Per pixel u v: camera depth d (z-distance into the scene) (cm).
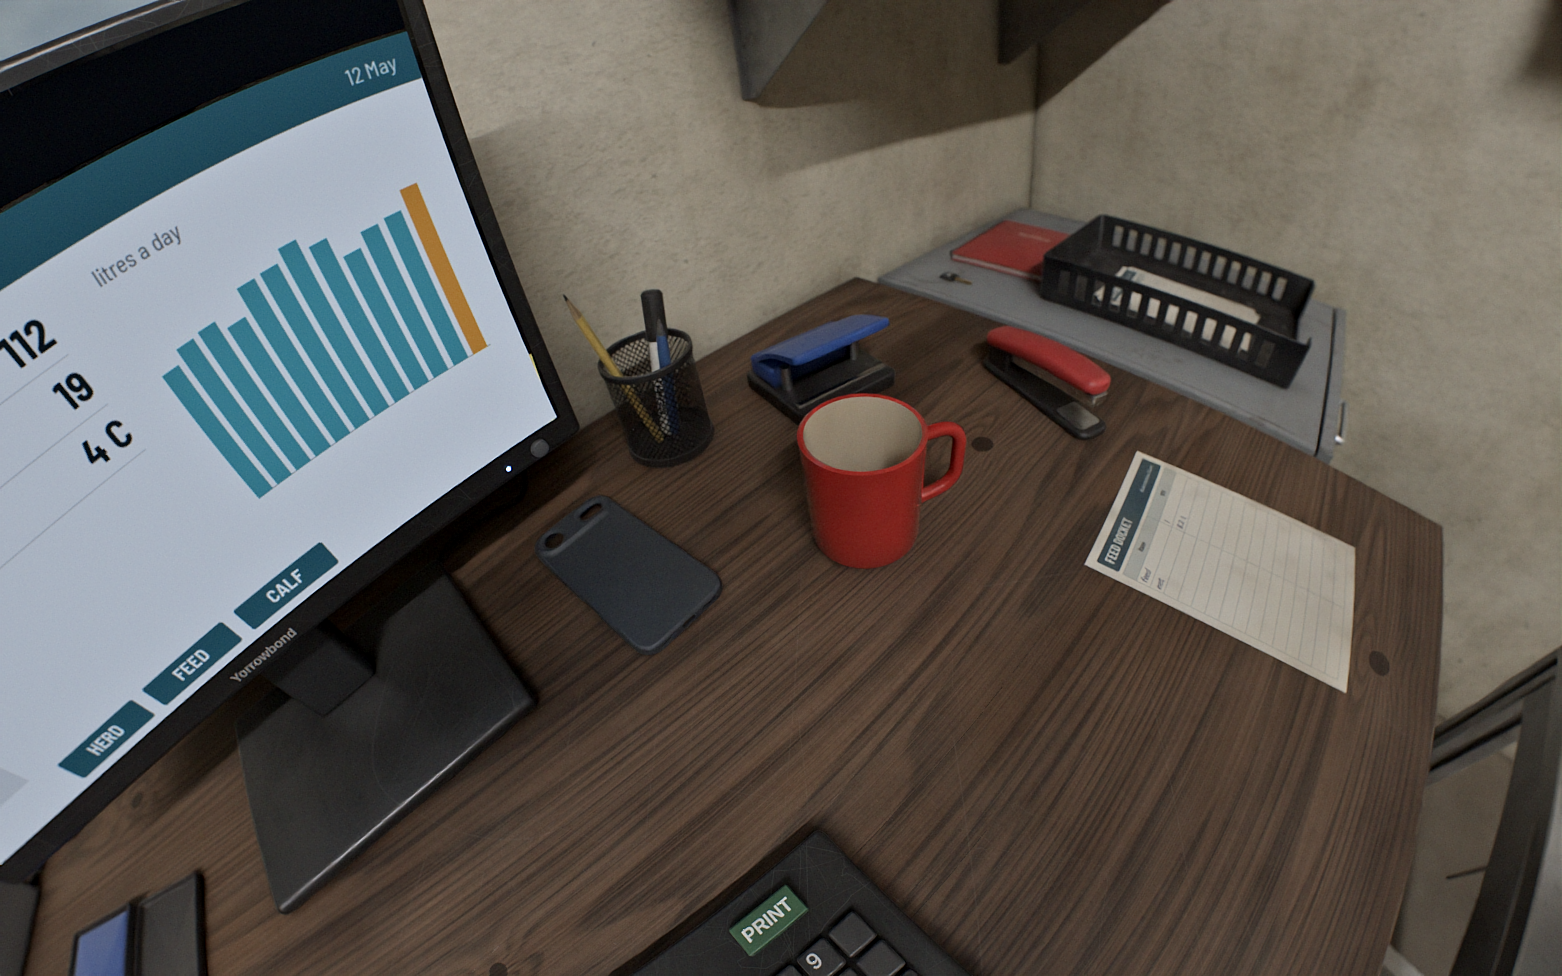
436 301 26.3
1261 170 62.7
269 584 24.4
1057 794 25.9
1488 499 54.2
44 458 13.5
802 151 57.9
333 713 32.7
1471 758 29.8
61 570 15.1
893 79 60.9
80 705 16.6
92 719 17.2
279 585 24.9
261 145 16.4
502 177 38.8
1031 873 23.3
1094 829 24.1
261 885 24.2
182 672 21.2
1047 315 65.2
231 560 22.2
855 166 64.4
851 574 38.8
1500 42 28.6
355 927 23.0
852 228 69.6
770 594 38.4
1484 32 29.4
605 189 45.6
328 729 31.7
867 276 76.2
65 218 11.4
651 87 43.0
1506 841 18.3
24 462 12.8
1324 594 30.3
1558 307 36.5
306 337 21.8
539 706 33.9
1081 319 63.8
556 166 41.4
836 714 31.5
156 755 20.6
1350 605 29.1
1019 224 86.8
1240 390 50.6
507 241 41.9
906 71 61.5
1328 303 65.1
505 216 40.7
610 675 35.2
